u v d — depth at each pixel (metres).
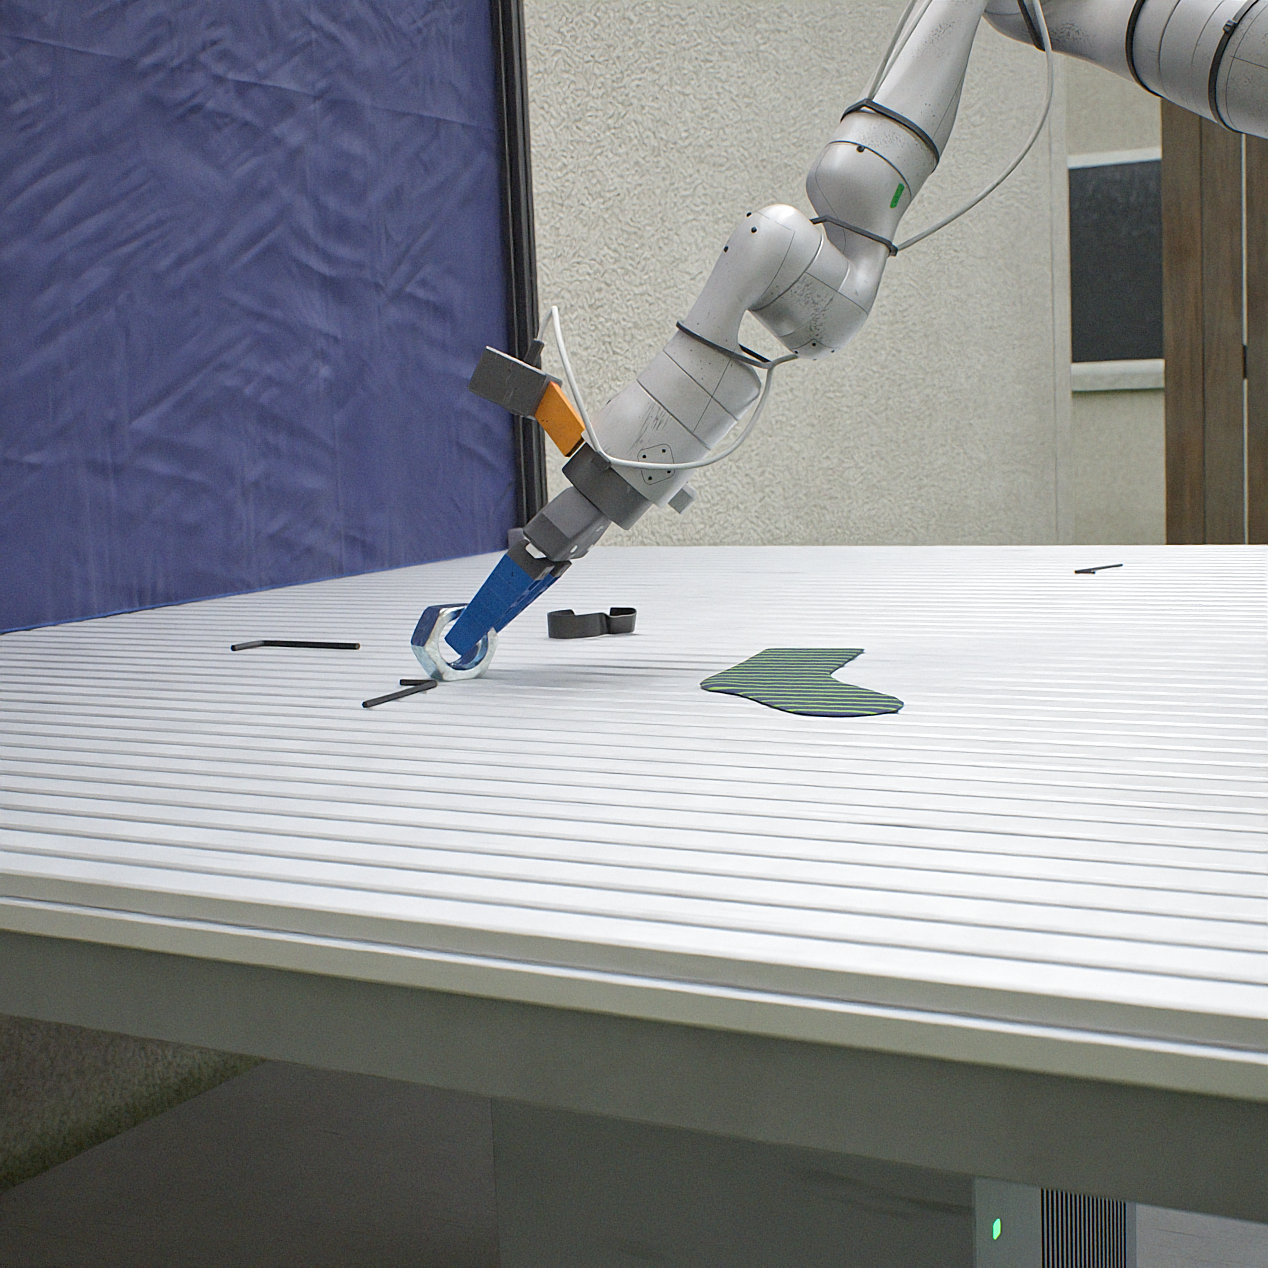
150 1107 1.949
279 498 2.029
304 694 1.232
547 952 0.648
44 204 1.724
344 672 1.337
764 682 1.181
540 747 1.001
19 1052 1.792
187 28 1.884
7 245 1.686
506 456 2.427
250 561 1.987
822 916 0.651
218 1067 2.040
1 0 1.673
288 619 1.702
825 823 0.793
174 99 1.870
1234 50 1.119
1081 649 1.282
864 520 3.620
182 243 1.885
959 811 0.812
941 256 3.964
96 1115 1.882
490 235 2.382
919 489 3.878
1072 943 0.606
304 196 2.054
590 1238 1.109
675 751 0.973
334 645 1.466
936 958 0.597
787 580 1.860
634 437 1.222
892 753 0.941
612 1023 0.646
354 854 0.775
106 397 1.805
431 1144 1.699
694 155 2.970
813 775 0.895
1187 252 4.785
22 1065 1.795
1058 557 1.981
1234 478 4.800
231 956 0.714
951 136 4.003
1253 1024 0.533
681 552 2.267
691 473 1.250
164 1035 0.751
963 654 1.284
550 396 1.252
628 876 0.719
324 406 2.098
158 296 1.862
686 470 1.241
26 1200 1.610
